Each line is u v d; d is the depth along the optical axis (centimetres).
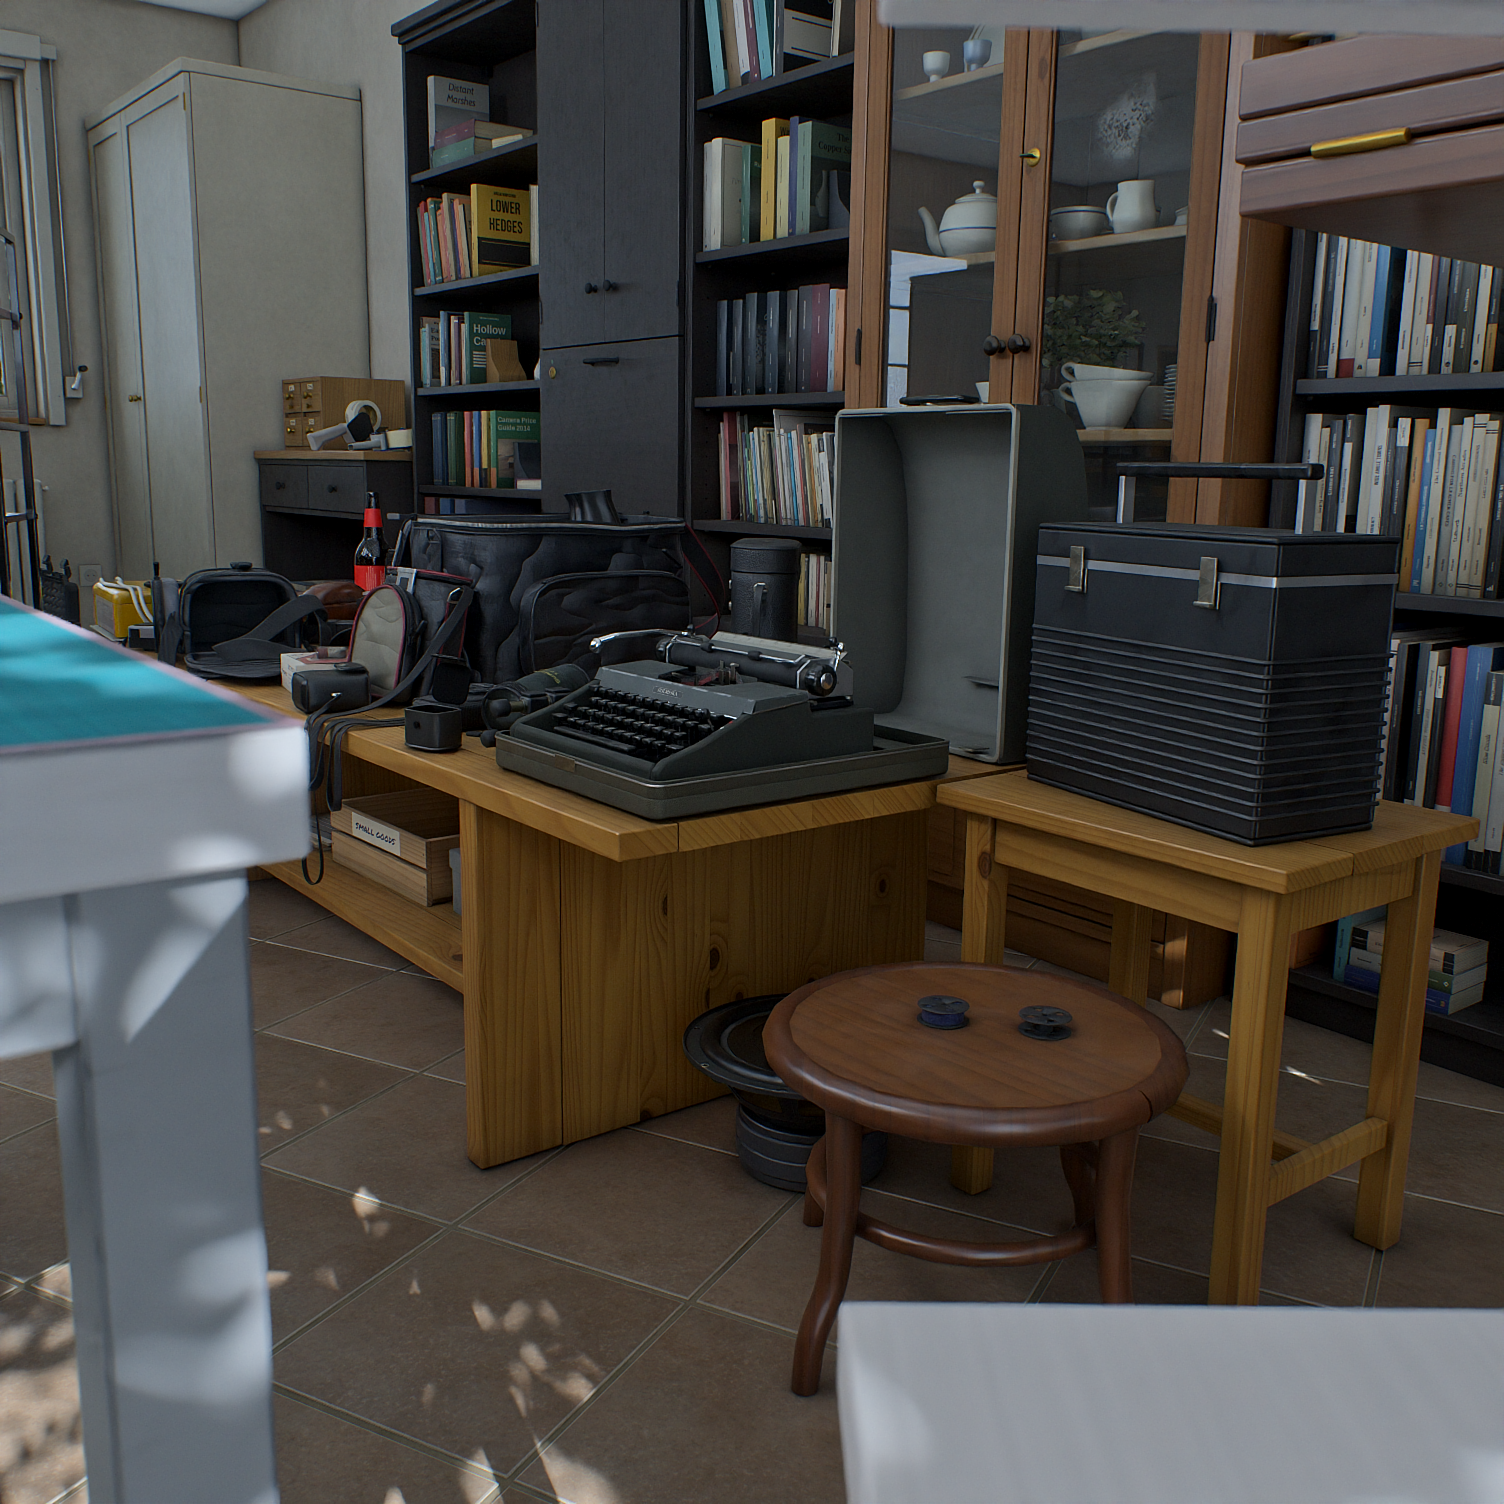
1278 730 137.3
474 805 165.5
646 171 332.5
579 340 362.1
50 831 25.9
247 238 500.3
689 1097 192.1
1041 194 234.8
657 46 324.2
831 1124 131.1
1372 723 143.0
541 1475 122.3
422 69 427.7
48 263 567.4
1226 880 139.4
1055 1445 21.2
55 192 569.4
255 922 266.8
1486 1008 211.0
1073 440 172.2
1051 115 232.1
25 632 42.3
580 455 367.4
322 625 250.4
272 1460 31.6
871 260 267.0
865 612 201.7
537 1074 176.6
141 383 550.8
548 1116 178.6
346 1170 174.2
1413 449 205.5
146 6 578.6
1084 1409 22.0
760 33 302.1
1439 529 203.8
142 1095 28.6
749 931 193.9
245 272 501.7
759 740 151.8
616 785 148.0
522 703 174.8
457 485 437.3
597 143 346.8
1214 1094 199.5
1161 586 146.2
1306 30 20.8
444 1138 182.9
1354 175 73.5
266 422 514.3
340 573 535.7
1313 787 140.6
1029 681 174.8
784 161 301.7
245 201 498.0
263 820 28.1
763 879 193.9
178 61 479.5
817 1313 133.1
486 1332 142.3
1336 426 213.1
